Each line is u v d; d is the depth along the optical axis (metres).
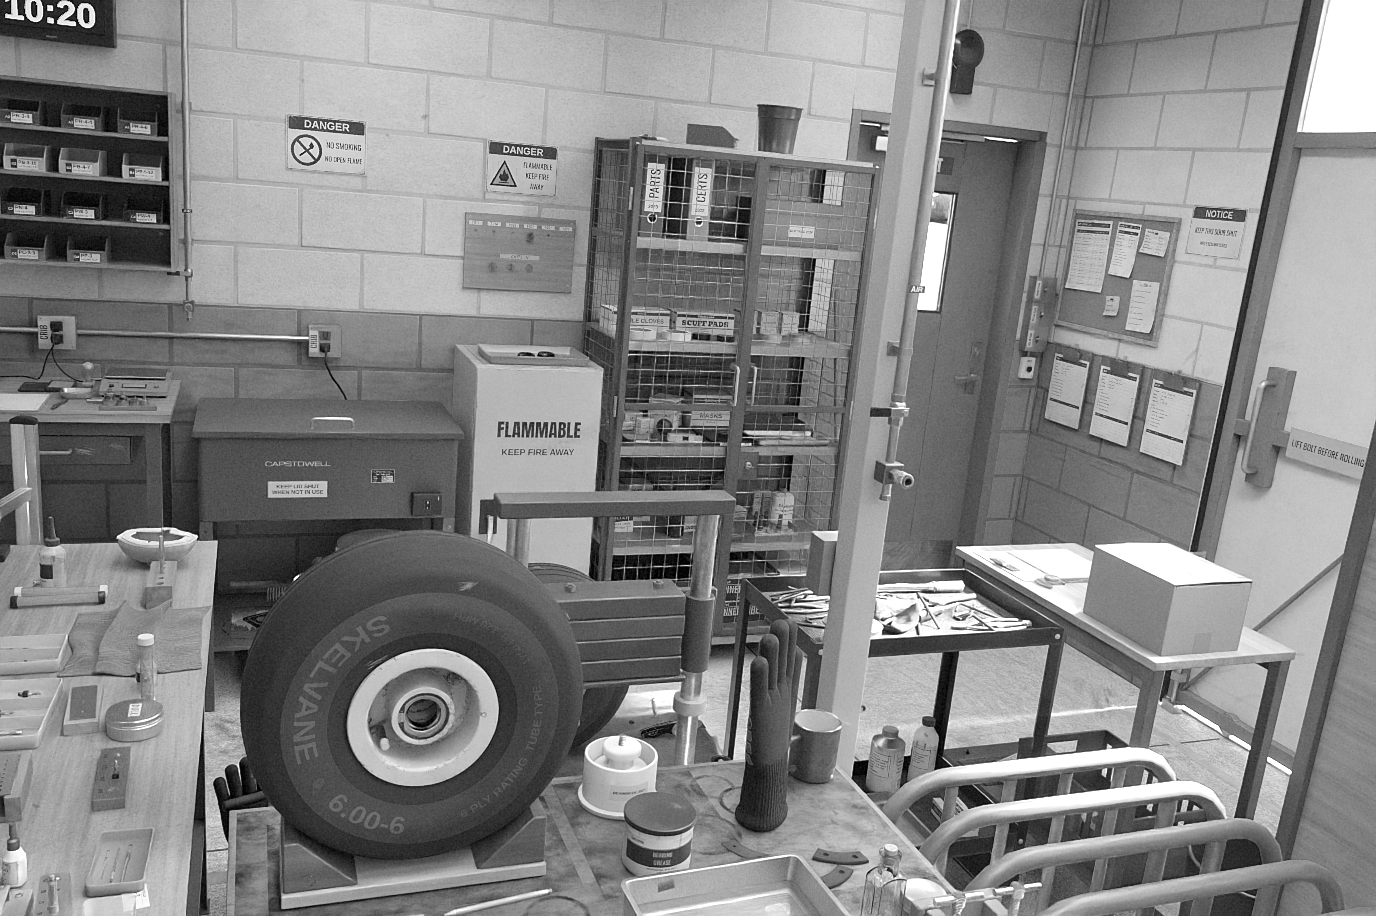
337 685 1.390
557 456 3.812
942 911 1.421
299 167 3.733
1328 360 3.672
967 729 3.920
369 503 3.569
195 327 3.756
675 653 2.011
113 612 2.080
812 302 4.491
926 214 1.770
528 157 3.973
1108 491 4.546
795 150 4.303
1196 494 4.123
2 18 3.320
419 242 3.926
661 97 4.080
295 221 3.775
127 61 3.496
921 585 2.942
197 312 3.746
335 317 3.896
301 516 3.508
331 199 3.795
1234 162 3.959
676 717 2.826
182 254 3.686
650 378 4.343
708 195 3.801
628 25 3.976
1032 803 1.974
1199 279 4.106
